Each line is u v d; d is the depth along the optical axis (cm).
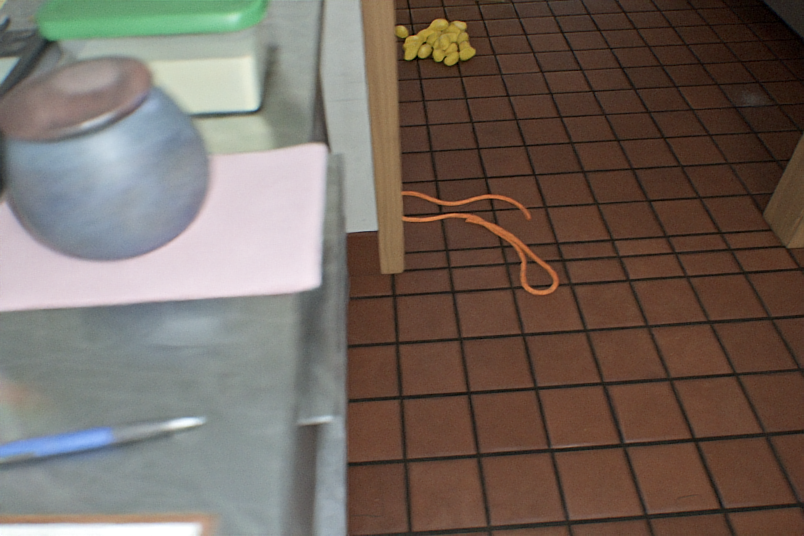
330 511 96.7
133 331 41.4
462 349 150.3
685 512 121.6
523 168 197.1
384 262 164.5
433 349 150.5
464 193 189.7
